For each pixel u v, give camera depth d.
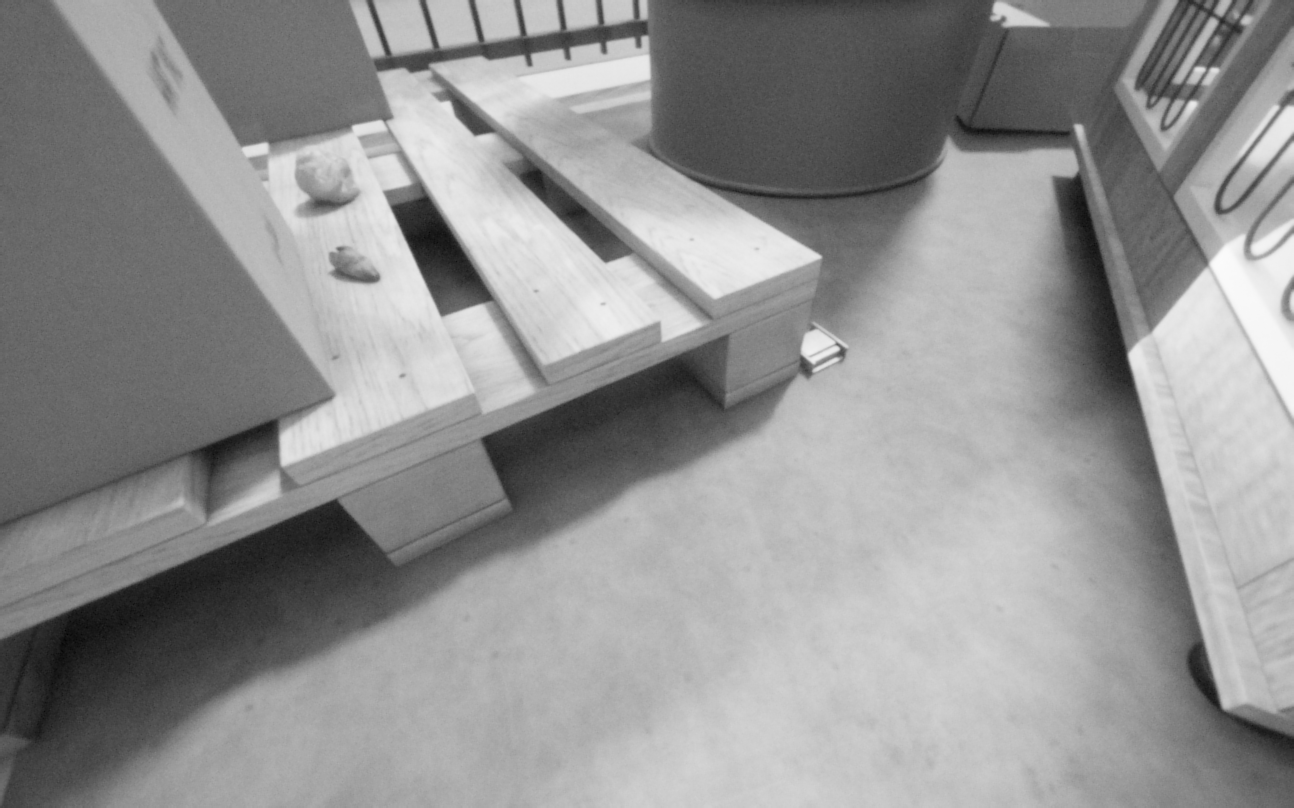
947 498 0.428
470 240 0.491
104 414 0.270
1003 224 0.769
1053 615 0.356
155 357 0.268
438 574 0.397
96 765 0.315
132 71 0.239
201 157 0.290
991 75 0.974
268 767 0.311
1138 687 0.323
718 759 0.305
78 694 0.345
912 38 0.712
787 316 0.469
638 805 0.290
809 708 0.322
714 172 0.895
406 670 0.348
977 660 0.338
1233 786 0.286
